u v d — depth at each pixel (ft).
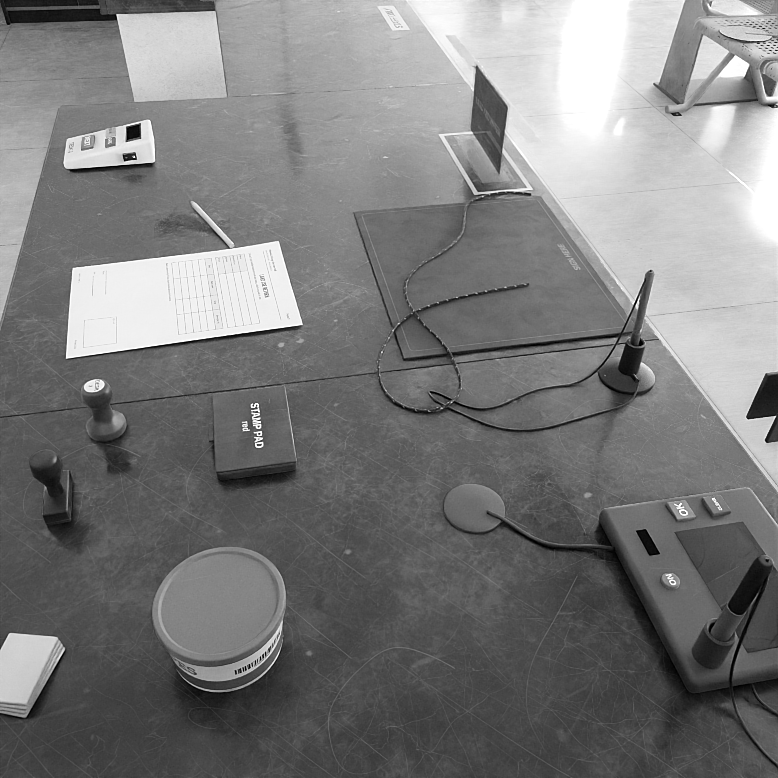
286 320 3.392
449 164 4.583
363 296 3.555
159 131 4.850
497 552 2.495
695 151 11.312
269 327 3.351
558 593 2.385
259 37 6.232
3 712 2.077
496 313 3.451
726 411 7.168
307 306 3.489
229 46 6.061
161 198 4.211
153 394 3.032
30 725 2.061
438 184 4.392
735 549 2.431
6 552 2.468
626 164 10.973
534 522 2.589
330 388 3.075
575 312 3.466
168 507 2.611
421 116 5.101
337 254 3.821
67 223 3.993
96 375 3.111
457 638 2.264
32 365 3.150
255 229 3.986
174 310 3.443
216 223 4.024
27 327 3.337
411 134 4.889
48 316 3.398
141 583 2.388
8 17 14.868
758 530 2.492
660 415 2.990
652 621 2.285
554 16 16.003
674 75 12.628
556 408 3.010
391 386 3.091
